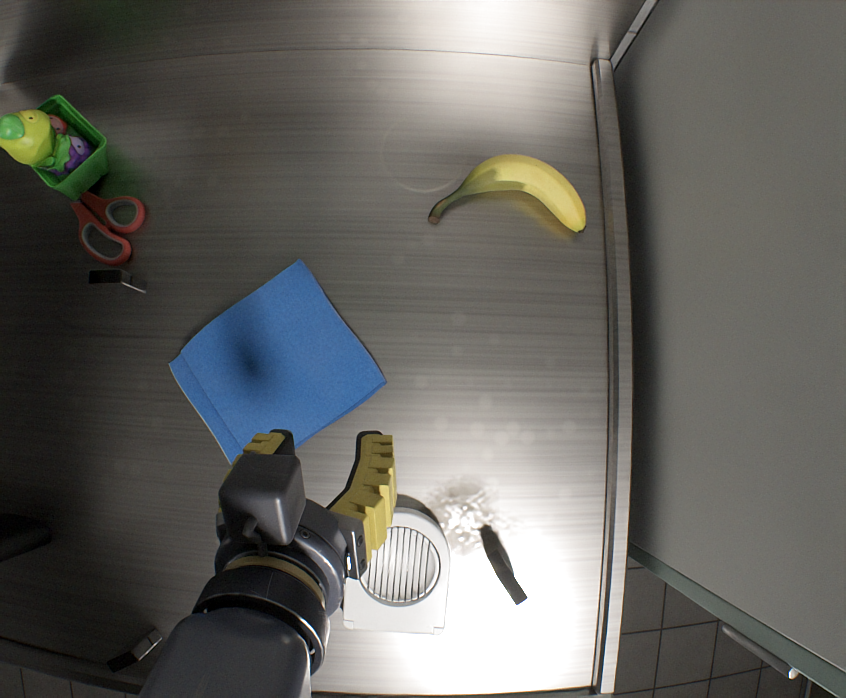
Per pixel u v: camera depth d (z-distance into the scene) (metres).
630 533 0.504
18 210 0.477
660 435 0.456
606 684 0.440
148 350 0.470
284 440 0.258
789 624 0.252
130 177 0.487
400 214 0.495
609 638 0.445
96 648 0.436
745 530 0.313
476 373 0.483
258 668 0.117
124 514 0.453
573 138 0.512
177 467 0.461
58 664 0.416
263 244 0.486
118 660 0.385
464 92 0.511
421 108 0.507
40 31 0.417
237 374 0.458
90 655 0.434
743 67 0.311
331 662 0.449
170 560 0.451
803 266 0.268
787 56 0.262
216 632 0.125
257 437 0.256
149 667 0.437
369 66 0.510
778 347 0.293
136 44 0.470
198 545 0.454
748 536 0.308
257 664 0.118
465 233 0.496
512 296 0.492
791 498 0.269
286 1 0.431
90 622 0.439
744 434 0.326
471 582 0.463
